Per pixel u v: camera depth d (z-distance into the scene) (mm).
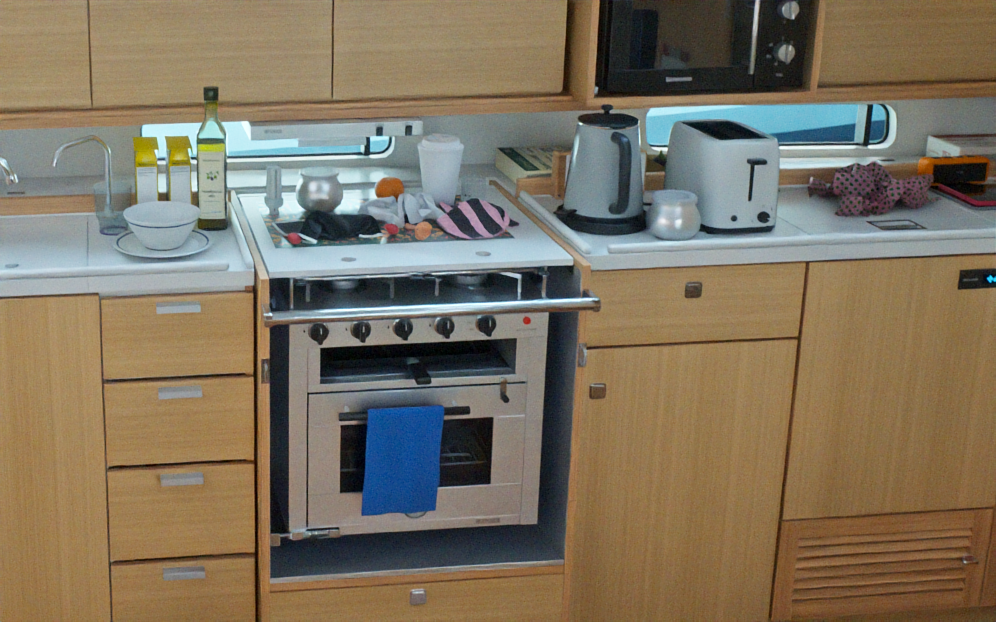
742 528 2665
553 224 2642
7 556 2524
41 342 2421
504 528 2720
